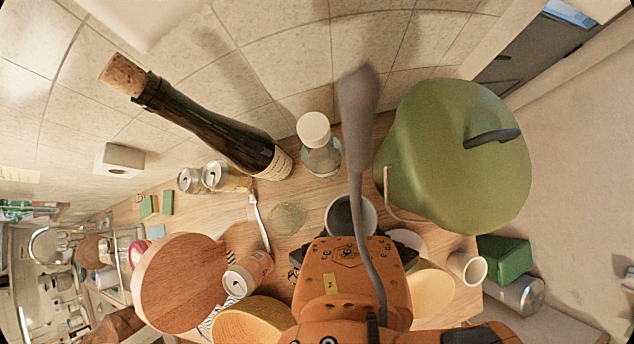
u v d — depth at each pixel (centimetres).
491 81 38.9
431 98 12.7
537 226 47.4
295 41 13.4
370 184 31.3
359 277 9.6
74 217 42.6
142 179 32.8
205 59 12.0
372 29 13.2
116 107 11.1
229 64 13.8
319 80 20.4
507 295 47.7
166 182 40.6
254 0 8.4
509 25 9.9
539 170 45.9
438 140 11.8
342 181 32.3
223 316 22.4
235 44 11.8
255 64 15.0
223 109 20.6
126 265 37.2
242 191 32.8
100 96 8.7
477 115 11.4
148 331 78.1
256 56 14.0
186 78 13.1
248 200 33.3
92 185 23.3
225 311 20.0
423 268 15.0
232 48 12.1
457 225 10.4
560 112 29.2
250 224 33.3
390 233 26.9
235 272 20.4
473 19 10.5
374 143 32.9
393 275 9.3
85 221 53.0
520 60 25.7
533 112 43.4
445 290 14.7
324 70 18.6
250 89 18.6
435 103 12.5
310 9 10.3
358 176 5.4
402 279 8.7
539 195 46.7
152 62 9.4
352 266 11.0
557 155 34.6
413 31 13.4
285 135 35.3
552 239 36.9
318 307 7.3
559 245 32.3
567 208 30.1
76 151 12.0
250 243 32.4
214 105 19.1
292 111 26.6
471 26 11.6
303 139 12.9
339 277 9.9
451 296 13.3
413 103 13.0
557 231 34.6
